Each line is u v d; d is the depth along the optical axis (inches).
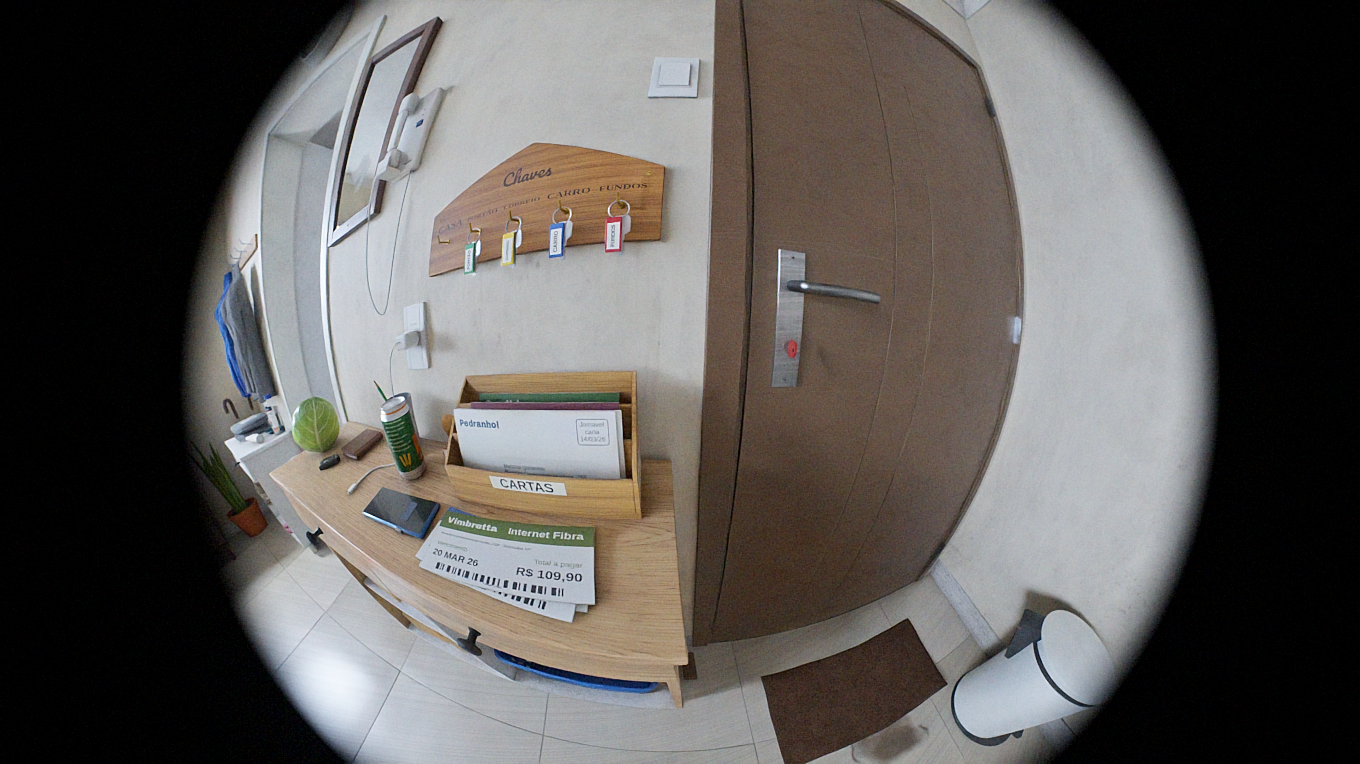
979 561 21.73
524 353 15.50
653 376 16.70
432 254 11.92
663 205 13.94
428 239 11.87
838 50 9.23
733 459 18.30
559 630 6.24
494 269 13.71
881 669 17.76
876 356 17.78
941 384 19.28
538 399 14.24
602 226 13.45
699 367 16.80
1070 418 11.27
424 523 8.06
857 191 14.27
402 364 14.17
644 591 8.75
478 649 5.44
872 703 12.86
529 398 14.15
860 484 21.05
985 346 18.94
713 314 15.56
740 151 12.78
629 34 8.32
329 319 10.35
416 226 11.18
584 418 12.29
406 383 14.66
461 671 12.27
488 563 7.84
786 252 15.16
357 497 6.85
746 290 15.76
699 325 16.12
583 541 10.52
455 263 12.56
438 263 12.25
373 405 14.47
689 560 21.50
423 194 10.39
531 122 10.60
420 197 10.39
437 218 11.13
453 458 11.23
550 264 14.20
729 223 14.16
